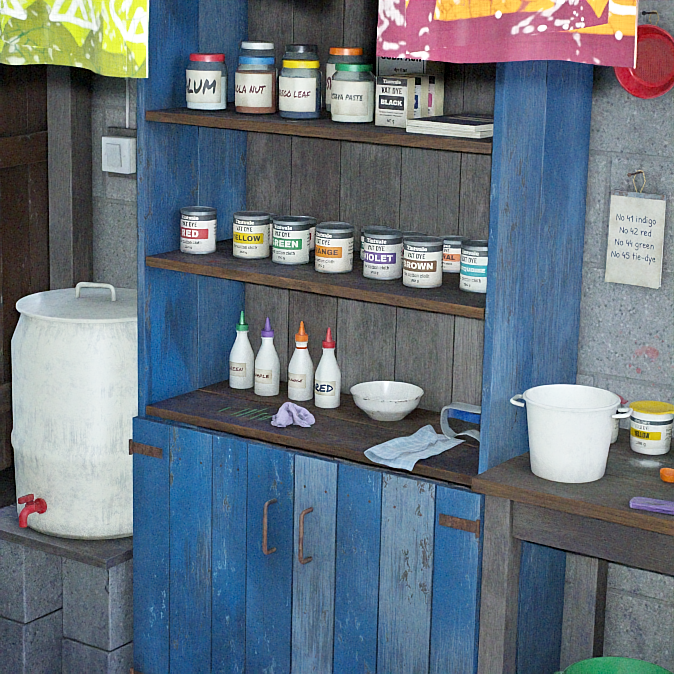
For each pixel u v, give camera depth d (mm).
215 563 3739
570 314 3536
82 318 3836
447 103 3654
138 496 3834
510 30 1241
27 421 3932
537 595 3602
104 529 3939
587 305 3574
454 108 3647
